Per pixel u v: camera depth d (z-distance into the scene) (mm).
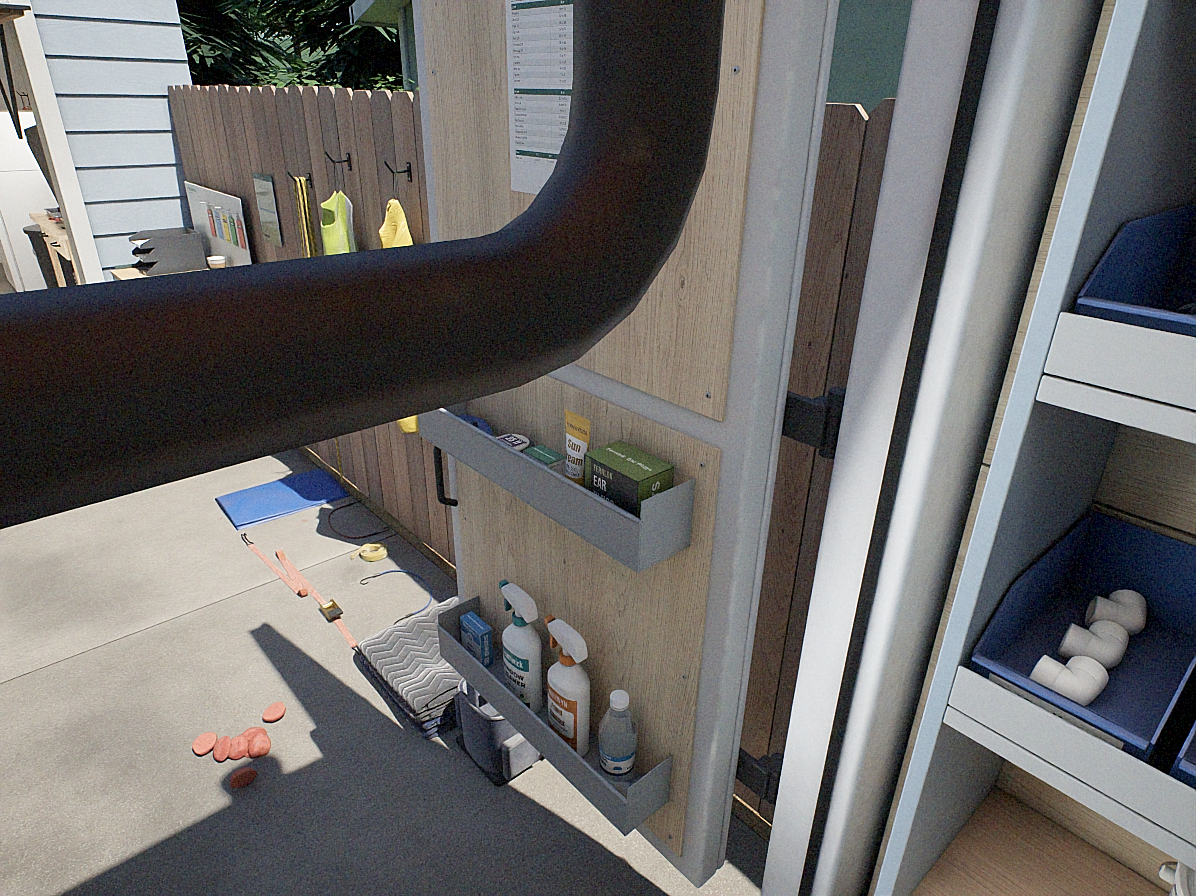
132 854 1932
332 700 2431
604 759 1255
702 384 964
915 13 711
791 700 1820
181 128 4150
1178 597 772
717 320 916
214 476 3805
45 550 3175
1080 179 496
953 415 823
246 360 76
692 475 1025
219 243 4061
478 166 1197
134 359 70
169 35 4092
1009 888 878
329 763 2204
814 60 779
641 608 1198
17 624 2740
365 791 2119
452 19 1143
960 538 986
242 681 2501
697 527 1046
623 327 1047
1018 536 655
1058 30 681
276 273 82
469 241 99
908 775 739
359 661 2585
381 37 14541
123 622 2762
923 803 753
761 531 1042
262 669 2554
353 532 3352
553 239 102
